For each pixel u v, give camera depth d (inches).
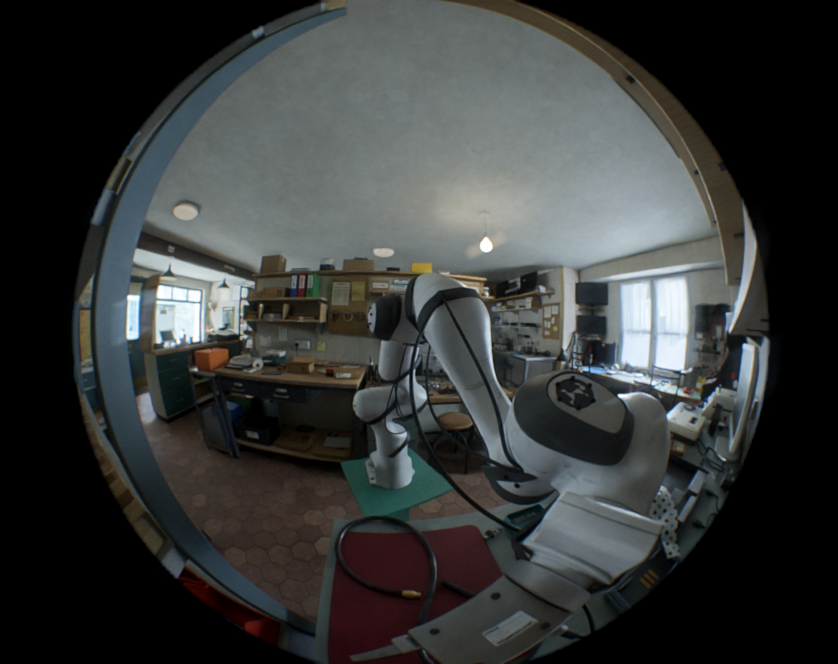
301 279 67.07
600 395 4.67
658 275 59.27
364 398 23.86
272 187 43.31
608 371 82.57
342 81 15.26
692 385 36.81
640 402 4.51
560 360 103.44
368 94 19.56
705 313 30.86
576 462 3.95
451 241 96.83
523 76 12.26
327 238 90.97
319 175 43.34
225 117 11.78
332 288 76.29
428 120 27.29
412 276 80.86
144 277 56.76
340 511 41.83
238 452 50.93
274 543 23.69
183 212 31.73
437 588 6.38
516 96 17.45
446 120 26.99
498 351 141.78
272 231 73.70
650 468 2.50
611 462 3.29
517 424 5.57
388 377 23.21
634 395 5.02
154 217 24.22
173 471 24.52
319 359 77.54
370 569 7.77
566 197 45.54
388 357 22.51
